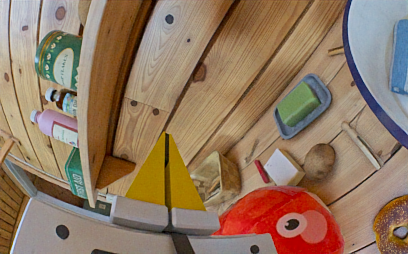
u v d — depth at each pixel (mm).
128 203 70
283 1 259
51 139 488
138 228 71
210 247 69
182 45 325
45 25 237
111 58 241
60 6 220
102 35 160
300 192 176
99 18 134
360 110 203
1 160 370
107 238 51
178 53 336
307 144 297
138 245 56
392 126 90
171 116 461
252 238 82
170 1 261
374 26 144
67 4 223
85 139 253
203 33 310
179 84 387
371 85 135
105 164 520
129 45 313
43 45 176
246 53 342
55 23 242
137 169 619
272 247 80
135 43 315
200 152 563
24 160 596
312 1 252
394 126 87
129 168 560
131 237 57
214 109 443
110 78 290
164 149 123
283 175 296
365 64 152
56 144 508
